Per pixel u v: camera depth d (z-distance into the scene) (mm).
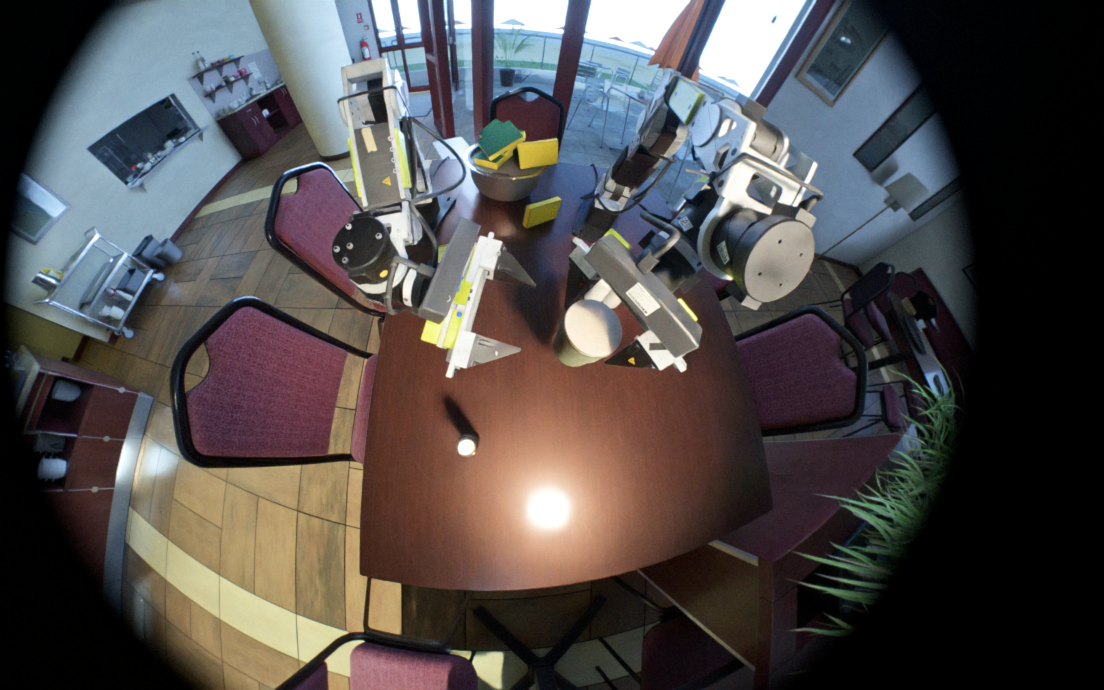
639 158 357
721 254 129
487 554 282
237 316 352
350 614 540
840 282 1637
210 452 246
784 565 138
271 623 421
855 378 249
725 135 112
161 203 1490
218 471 775
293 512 758
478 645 512
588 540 289
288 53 1156
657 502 311
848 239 1381
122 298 1077
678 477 329
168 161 1440
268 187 2127
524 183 583
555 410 405
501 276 310
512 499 330
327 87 1585
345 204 731
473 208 663
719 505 288
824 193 1043
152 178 1295
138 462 634
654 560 255
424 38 1667
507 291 526
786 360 445
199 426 240
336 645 268
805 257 84
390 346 459
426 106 3137
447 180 738
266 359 405
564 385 428
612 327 280
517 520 312
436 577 257
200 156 1879
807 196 1140
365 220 208
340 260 195
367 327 1272
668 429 377
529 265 563
